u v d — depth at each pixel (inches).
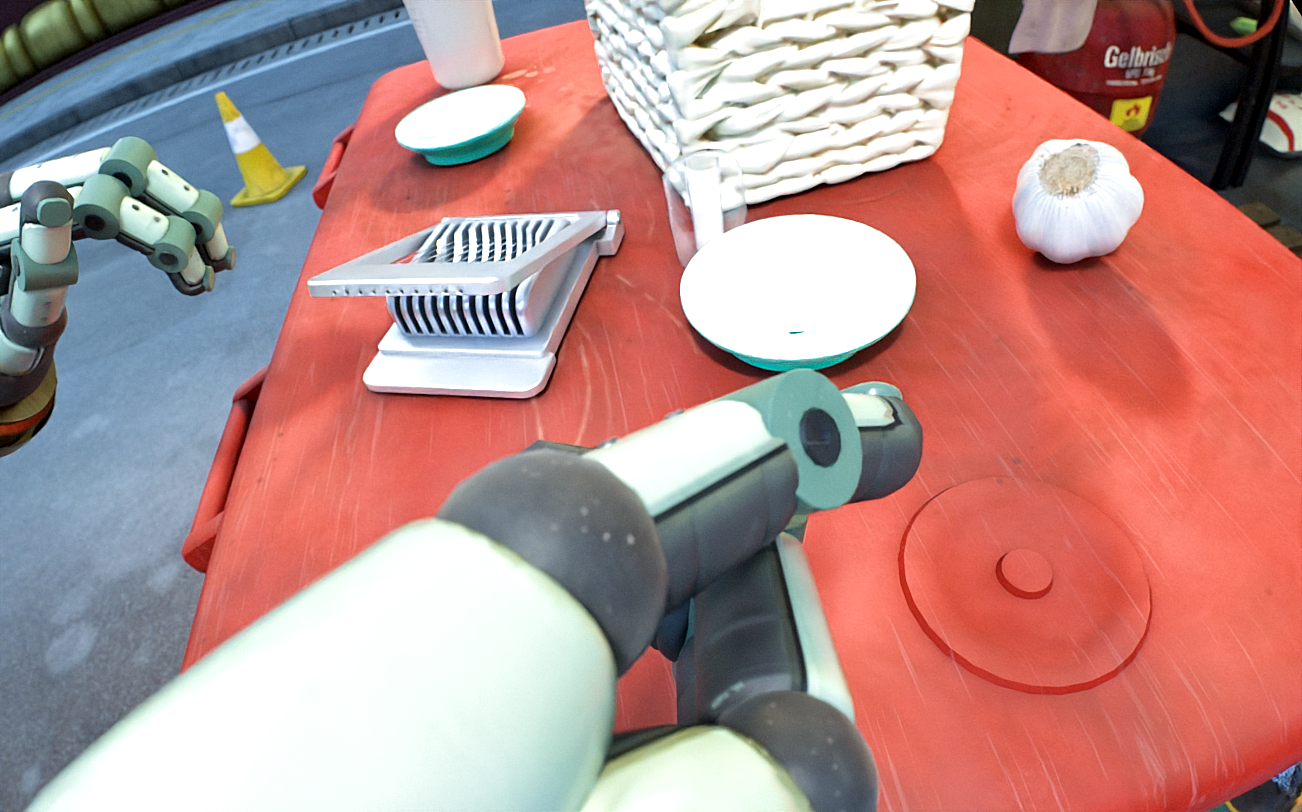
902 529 7.92
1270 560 6.75
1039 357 9.37
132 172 6.92
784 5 10.55
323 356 12.28
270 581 8.95
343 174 18.12
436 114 17.30
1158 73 44.53
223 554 9.49
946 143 13.81
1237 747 5.72
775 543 2.99
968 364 9.50
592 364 10.85
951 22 11.32
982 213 11.91
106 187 6.61
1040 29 35.02
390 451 10.27
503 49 23.23
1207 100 53.75
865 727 6.52
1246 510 7.21
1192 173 49.30
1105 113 46.66
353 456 10.33
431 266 9.73
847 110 12.14
